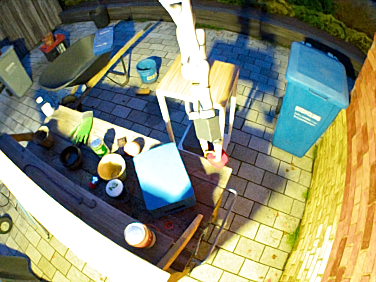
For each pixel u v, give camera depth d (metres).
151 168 0.907
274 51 2.646
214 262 1.555
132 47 3.142
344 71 1.126
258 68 2.501
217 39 2.929
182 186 0.847
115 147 1.131
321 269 0.810
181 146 1.951
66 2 4.652
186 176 0.864
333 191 1.114
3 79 2.671
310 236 1.211
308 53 1.242
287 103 1.393
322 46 2.240
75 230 0.561
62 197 0.755
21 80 3.014
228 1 2.988
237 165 1.931
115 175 1.042
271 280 1.371
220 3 3.105
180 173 0.875
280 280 1.330
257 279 1.406
